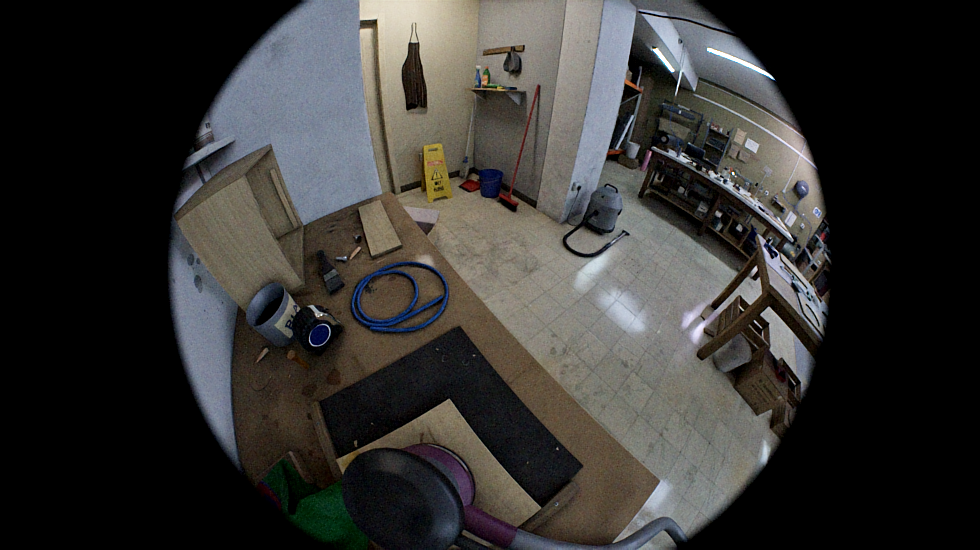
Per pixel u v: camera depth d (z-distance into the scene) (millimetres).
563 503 189
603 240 2074
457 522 100
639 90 3204
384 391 298
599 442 261
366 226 596
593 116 1504
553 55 1322
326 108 466
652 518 495
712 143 2952
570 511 185
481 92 2087
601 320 1410
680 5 543
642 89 3237
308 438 212
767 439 559
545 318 1407
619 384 1086
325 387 282
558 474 227
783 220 2256
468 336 391
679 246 2162
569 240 2023
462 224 2090
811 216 1582
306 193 582
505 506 185
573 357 1216
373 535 74
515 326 1354
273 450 171
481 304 443
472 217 2187
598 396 1041
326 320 319
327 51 344
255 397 222
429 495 110
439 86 1954
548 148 1888
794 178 1726
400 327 390
